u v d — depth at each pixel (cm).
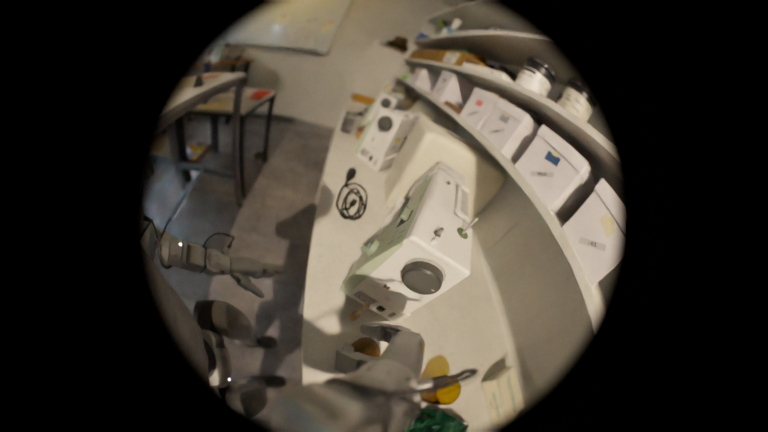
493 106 52.2
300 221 143.0
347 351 18.3
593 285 19.5
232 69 131.1
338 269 50.0
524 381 35.8
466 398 33.3
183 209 94.2
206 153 131.5
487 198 74.6
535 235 54.9
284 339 83.2
